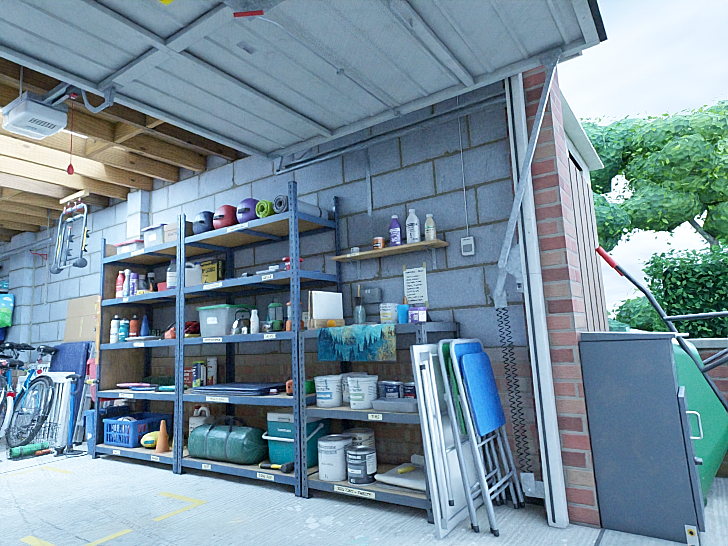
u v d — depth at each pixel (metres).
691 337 3.130
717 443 2.230
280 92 2.456
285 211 2.878
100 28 1.928
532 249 2.210
